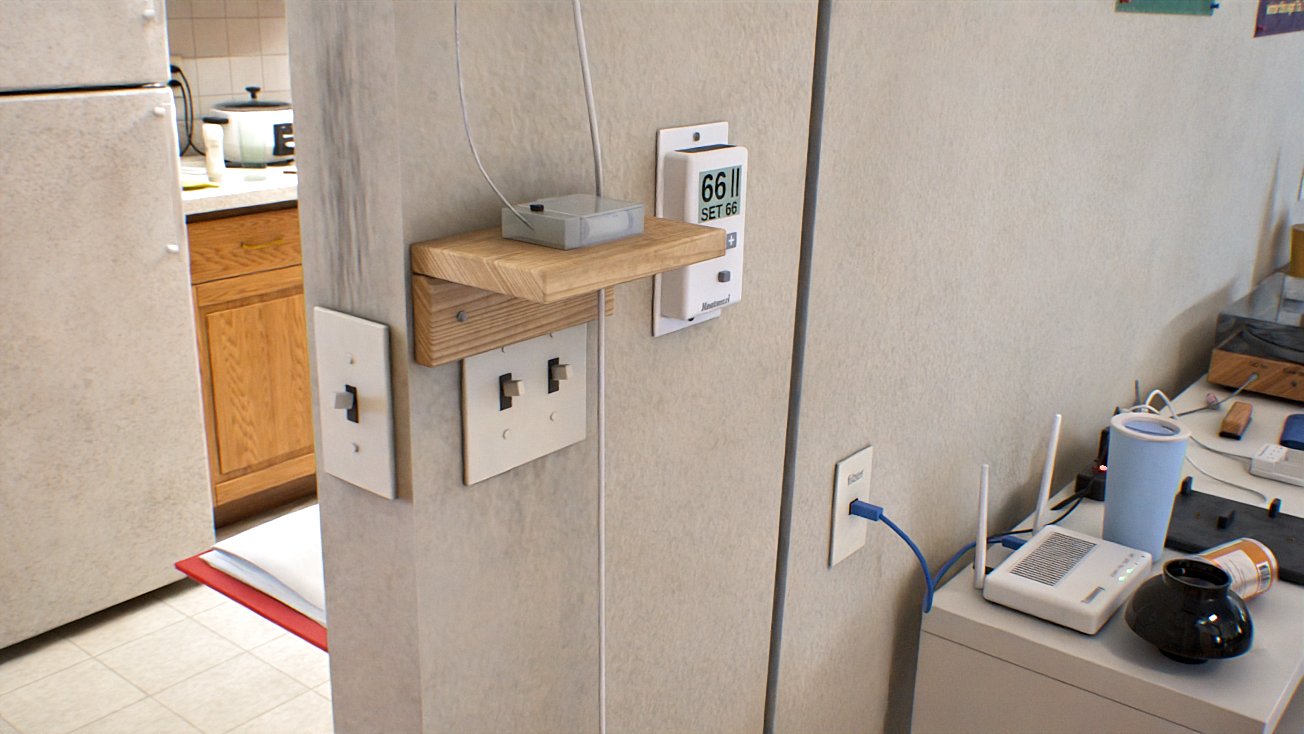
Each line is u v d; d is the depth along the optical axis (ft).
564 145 2.638
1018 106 4.526
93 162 8.260
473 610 2.717
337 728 2.893
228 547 3.812
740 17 3.046
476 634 2.742
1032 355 5.191
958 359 4.574
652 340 3.035
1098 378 5.989
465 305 2.431
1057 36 4.682
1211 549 4.473
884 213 3.866
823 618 4.123
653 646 3.328
